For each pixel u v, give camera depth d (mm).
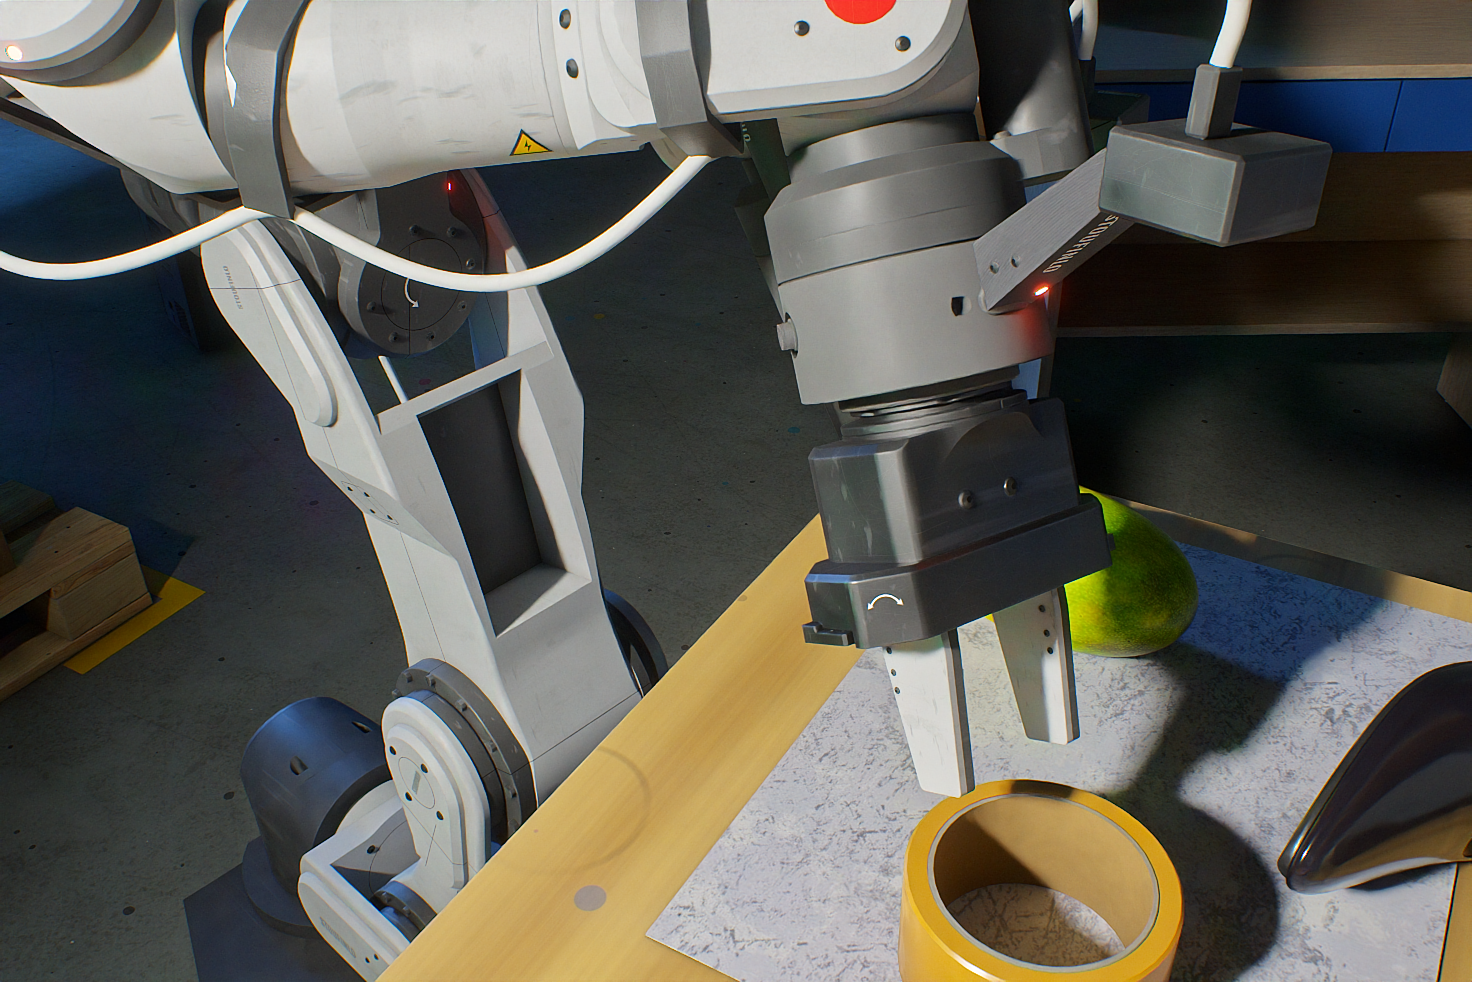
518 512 935
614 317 2928
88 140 444
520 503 935
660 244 3269
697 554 2178
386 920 1154
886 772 582
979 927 513
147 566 2171
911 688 460
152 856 1657
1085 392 2616
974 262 419
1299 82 1832
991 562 440
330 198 475
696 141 421
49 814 1718
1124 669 637
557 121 441
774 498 2315
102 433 2534
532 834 557
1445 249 2374
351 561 2175
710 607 2061
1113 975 437
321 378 796
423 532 837
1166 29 1993
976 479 441
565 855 548
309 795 1274
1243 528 2220
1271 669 636
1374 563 2133
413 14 432
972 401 441
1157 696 621
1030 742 597
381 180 461
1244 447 2435
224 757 1801
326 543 2219
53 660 1956
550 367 886
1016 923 514
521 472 928
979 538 441
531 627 891
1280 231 351
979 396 443
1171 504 2282
